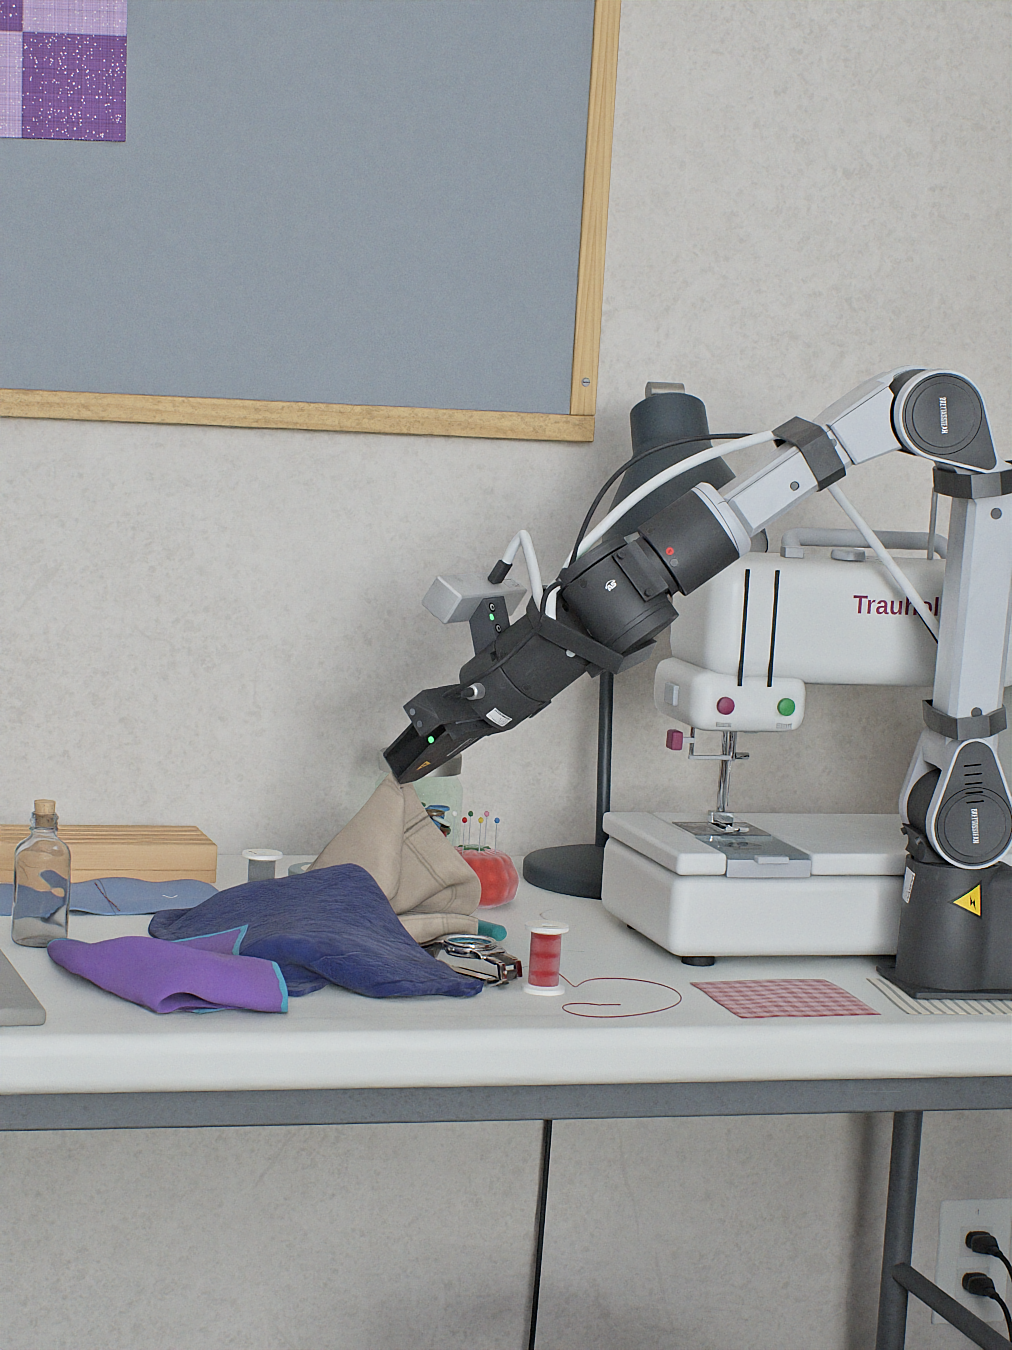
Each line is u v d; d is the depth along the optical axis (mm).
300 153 2520
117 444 2529
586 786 2685
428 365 2574
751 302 2669
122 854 2425
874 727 2756
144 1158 2617
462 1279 2714
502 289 2584
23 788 2545
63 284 2479
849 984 2222
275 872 2507
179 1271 2639
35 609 2528
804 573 2268
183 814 2586
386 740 2628
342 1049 1989
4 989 2002
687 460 2181
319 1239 2671
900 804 2248
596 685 2676
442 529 2618
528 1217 2724
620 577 2135
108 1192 2612
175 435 2542
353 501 2592
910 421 2126
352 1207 2676
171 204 2496
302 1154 2656
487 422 2591
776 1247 2797
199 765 2585
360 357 2557
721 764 2330
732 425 2679
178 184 2495
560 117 2578
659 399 2438
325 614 2598
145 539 2546
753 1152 2778
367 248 2546
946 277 2718
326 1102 2022
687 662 2305
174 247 2501
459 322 2577
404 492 2604
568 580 2144
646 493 2178
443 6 2537
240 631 2580
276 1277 2664
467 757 2651
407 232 2554
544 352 2602
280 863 2546
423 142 2548
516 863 2608
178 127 2489
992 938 2199
